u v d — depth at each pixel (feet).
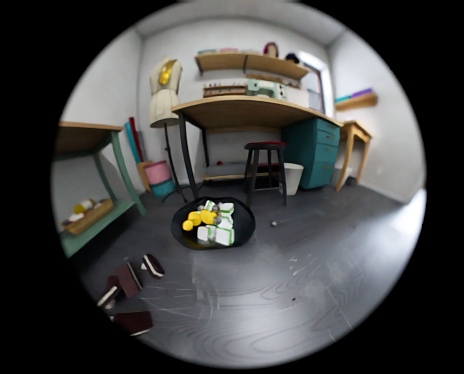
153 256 0.722
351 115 1.760
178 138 2.882
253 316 0.263
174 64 0.885
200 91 2.220
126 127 1.565
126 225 1.062
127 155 1.938
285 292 0.425
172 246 0.982
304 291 0.368
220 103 1.215
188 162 1.615
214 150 3.262
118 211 0.845
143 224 1.258
